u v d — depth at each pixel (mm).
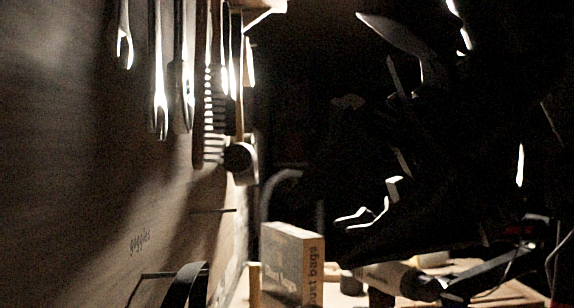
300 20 2475
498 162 4461
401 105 297
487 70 271
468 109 265
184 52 413
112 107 349
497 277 934
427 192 230
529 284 4043
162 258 490
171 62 395
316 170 318
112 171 350
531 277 3928
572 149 477
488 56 275
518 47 260
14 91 212
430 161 230
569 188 465
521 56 263
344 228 942
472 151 272
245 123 1837
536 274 3615
